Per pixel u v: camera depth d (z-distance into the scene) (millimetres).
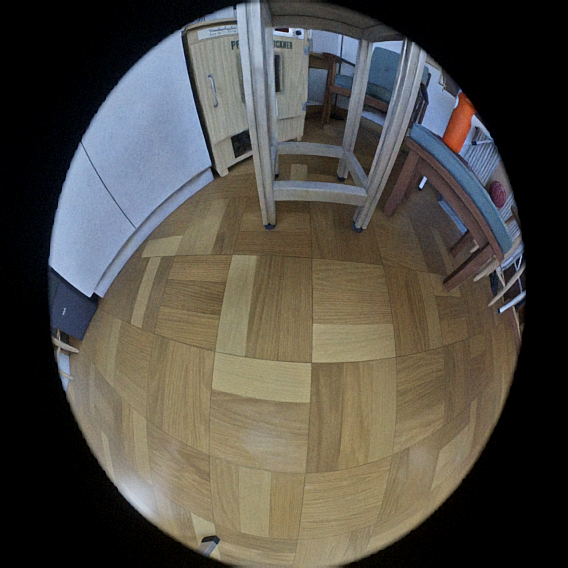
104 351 308
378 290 408
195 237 491
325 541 118
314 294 406
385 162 269
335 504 187
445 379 282
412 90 107
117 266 435
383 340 354
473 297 382
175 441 245
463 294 391
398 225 514
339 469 234
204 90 286
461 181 189
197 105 347
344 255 452
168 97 215
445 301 385
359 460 238
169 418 270
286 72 391
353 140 438
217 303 398
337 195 375
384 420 273
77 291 238
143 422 245
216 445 259
